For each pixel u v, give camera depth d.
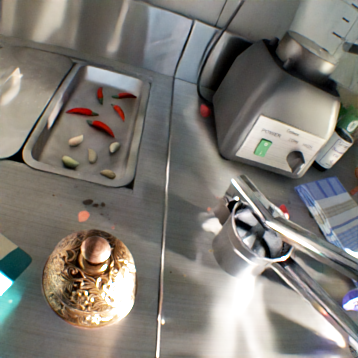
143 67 0.632
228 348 0.302
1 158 0.358
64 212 0.343
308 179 0.581
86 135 0.495
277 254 0.366
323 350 0.334
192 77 0.652
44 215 0.330
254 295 0.360
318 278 0.415
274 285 0.381
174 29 0.564
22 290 0.265
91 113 0.529
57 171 0.382
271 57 0.428
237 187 0.358
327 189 0.551
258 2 0.533
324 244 0.273
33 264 0.288
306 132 0.452
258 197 0.344
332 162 0.588
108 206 0.373
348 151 0.756
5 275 0.240
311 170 0.608
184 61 0.621
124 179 0.415
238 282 0.365
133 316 0.292
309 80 0.424
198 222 0.408
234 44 0.587
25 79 0.478
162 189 0.424
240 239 0.320
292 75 0.405
